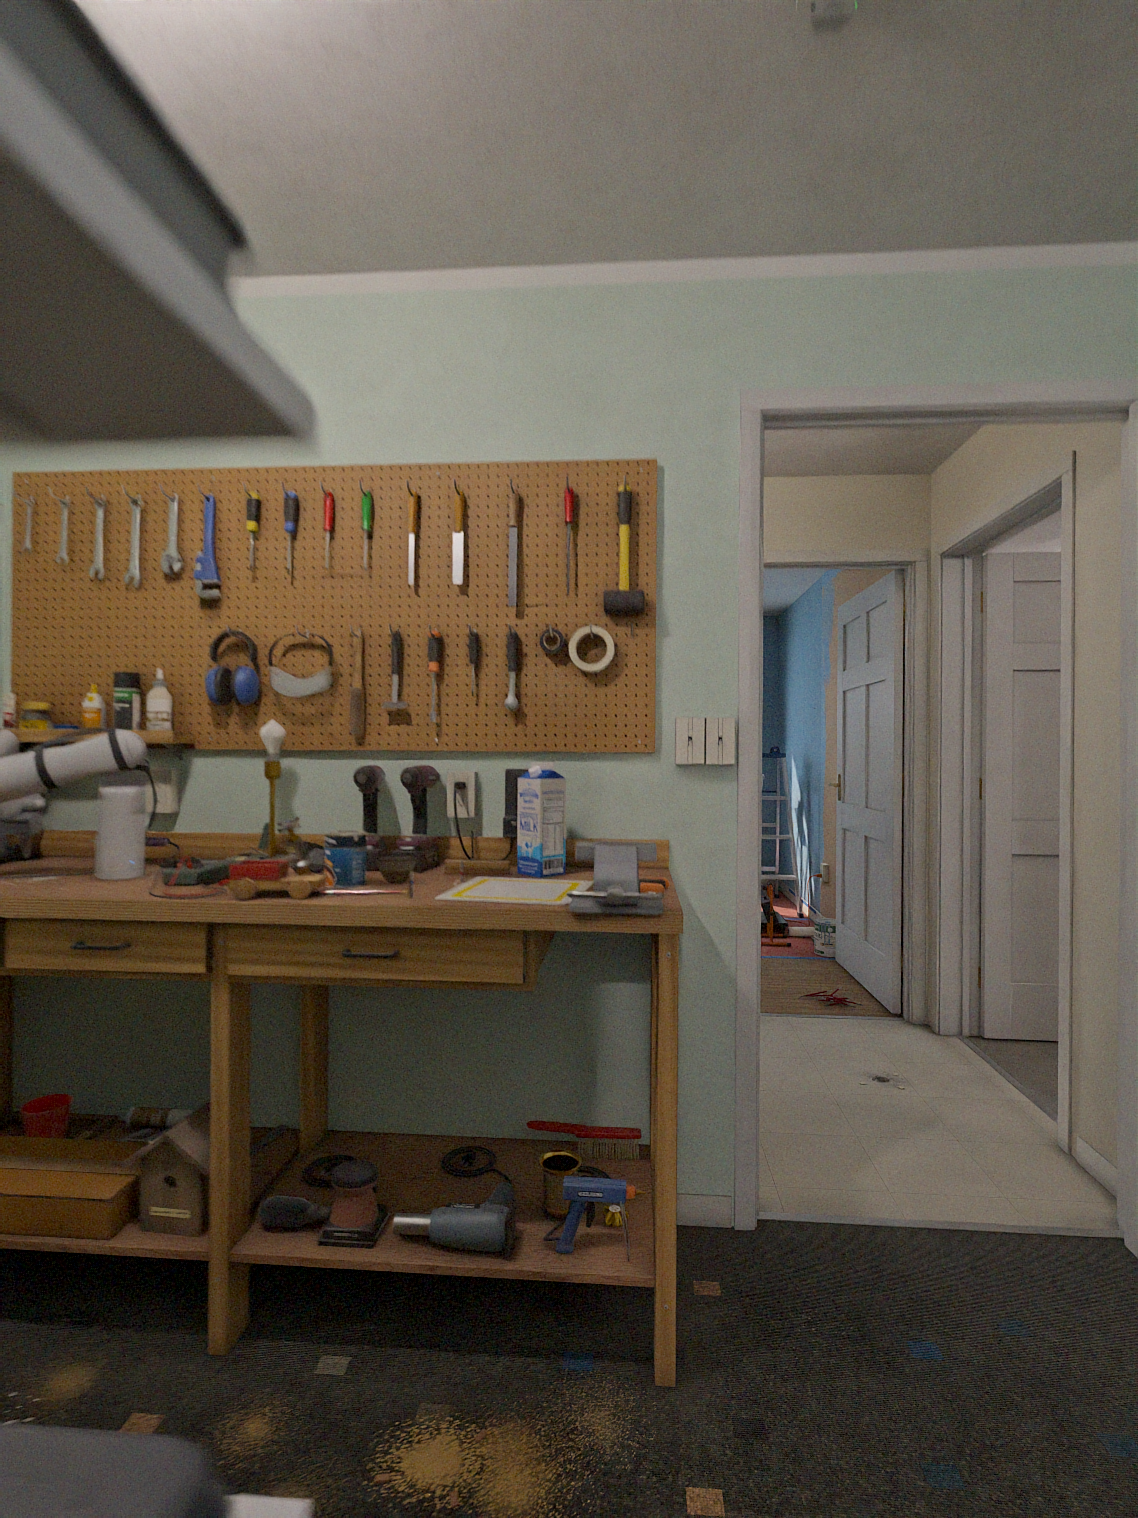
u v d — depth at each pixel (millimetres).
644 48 1362
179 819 2040
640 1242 1547
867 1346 1539
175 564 1993
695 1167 1935
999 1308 1648
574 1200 1517
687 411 1943
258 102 1481
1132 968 1831
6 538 2079
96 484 2037
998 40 1341
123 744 1686
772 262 1928
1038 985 3189
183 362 229
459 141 1572
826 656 5208
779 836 5733
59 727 1962
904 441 3054
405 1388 1429
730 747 1892
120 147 210
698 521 1940
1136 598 1826
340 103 1482
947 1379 1459
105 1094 2053
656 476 1926
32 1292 1673
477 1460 1284
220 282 262
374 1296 1669
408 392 1997
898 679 3509
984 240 1861
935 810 3298
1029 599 3210
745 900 1914
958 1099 2650
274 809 1909
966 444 3046
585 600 1939
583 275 1964
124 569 2030
